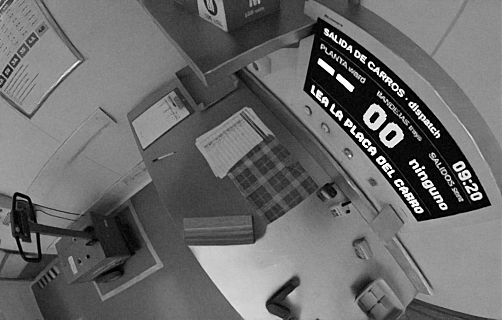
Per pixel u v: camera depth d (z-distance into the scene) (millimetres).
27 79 400
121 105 981
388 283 556
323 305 601
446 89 194
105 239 1103
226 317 1269
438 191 263
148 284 1365
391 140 326
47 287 1134
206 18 308
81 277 919
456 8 127
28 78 403
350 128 422
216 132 894
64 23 408
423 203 315
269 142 864
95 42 598
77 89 684
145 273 1406
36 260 417
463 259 306
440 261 413
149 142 890
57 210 971
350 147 465
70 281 857
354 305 540
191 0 296
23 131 508
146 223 1593
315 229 726
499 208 134
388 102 284
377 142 366
